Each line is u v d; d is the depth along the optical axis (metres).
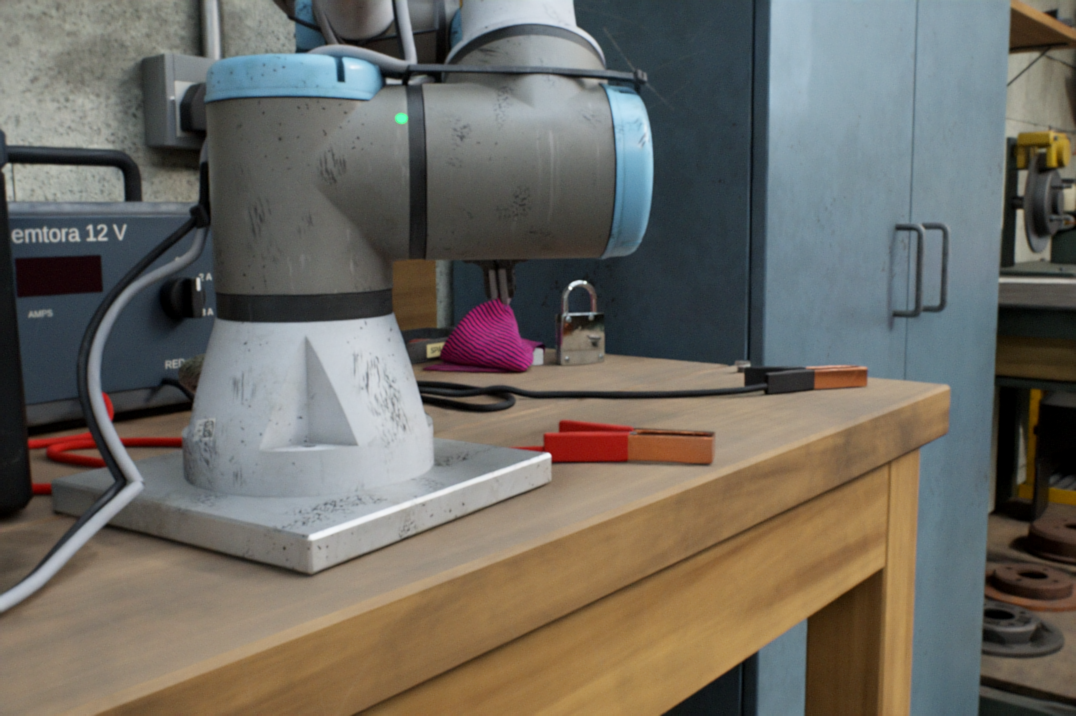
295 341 0.508
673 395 0.865
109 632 0.385
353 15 0.790
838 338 1.242
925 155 1.416
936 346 1.502
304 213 0.504
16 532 0.510
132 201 0.844
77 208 0.734
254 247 0.507
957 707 1.706
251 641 0.376
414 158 0.509
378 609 0.417
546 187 0.521
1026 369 1.839
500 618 0.475
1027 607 2.236
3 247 0.509
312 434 0.514
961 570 1.667
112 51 1.010
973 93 1.547
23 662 0.359
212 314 0.819
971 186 1.570
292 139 0.499
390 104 0.516
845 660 0.908
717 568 0.657
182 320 0.800
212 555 0.473
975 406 1.661
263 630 0.386
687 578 0.630
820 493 0.732
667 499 0.577
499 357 1.014
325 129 0.503
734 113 1.093
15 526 0.521
